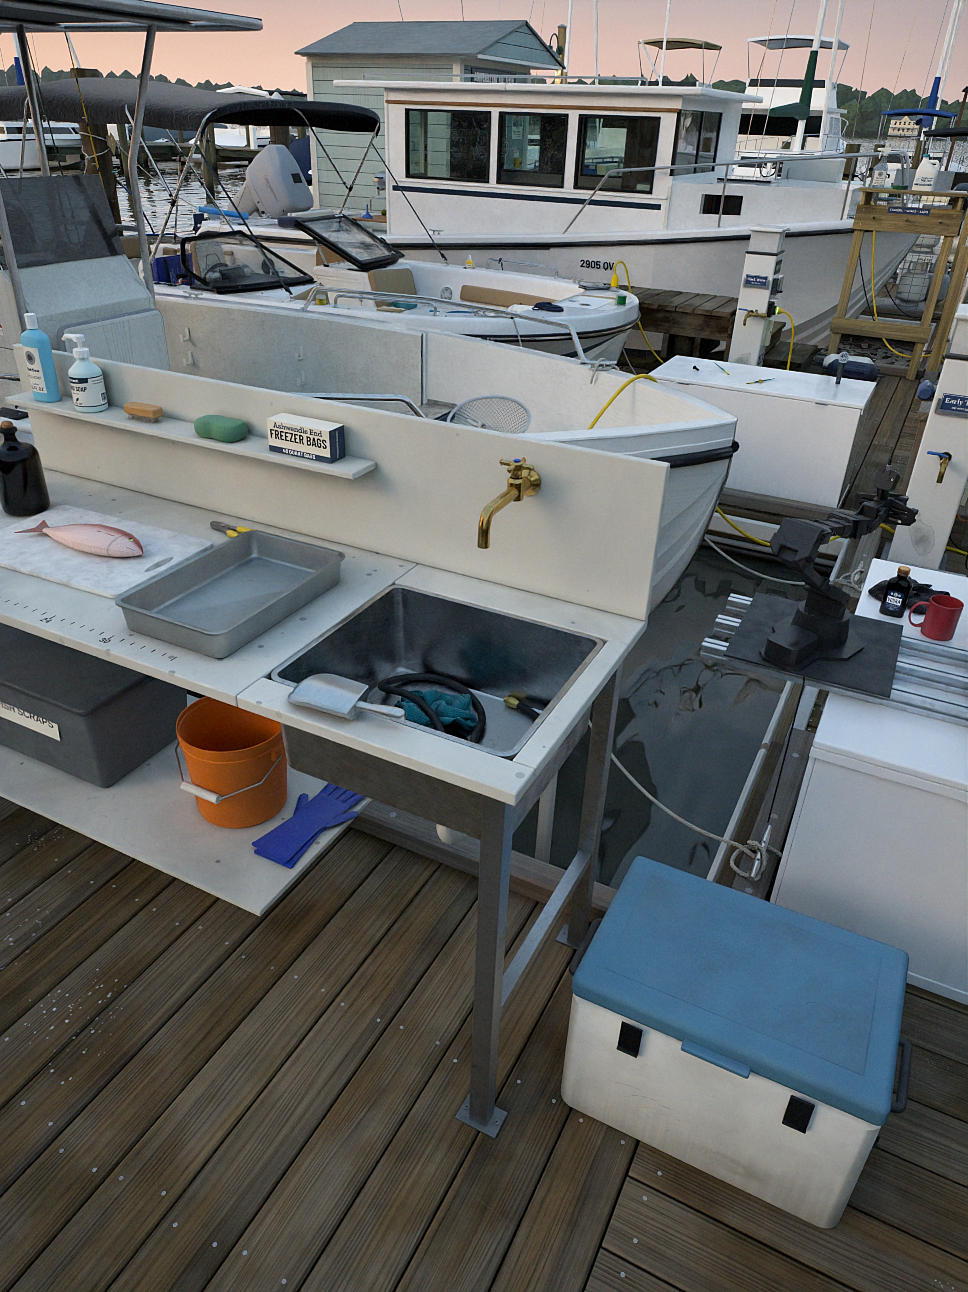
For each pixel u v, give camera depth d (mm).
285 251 8283
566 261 8469
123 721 2131
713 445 3119
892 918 2083
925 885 2005
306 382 5167
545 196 8494
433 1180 1711
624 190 8142
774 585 4945
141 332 4390
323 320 4924
